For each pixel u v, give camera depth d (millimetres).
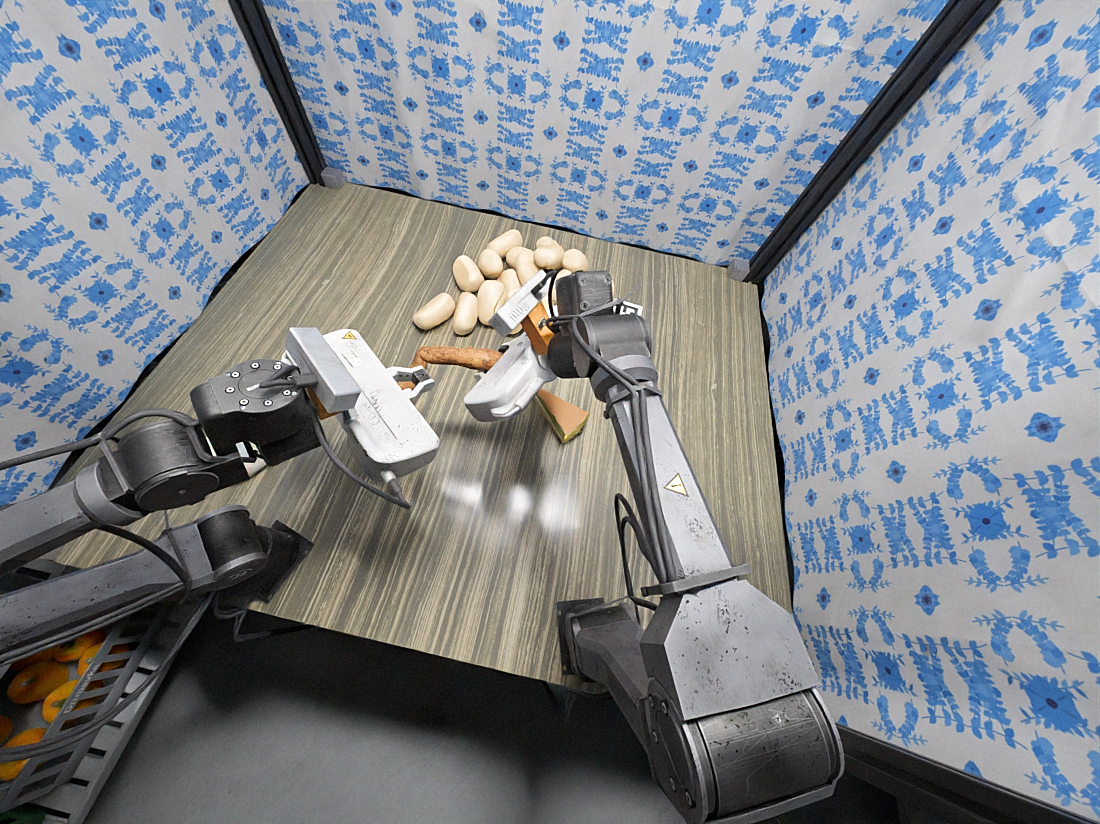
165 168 669
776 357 840
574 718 1151
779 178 800
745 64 655
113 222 601
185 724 1060
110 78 568
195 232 748
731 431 771
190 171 709
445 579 594
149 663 965
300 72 809
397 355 778
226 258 828
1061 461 357
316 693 1119
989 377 432
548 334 432
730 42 638
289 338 351
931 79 610
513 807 1046
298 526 609
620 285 936
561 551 631
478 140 867
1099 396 341
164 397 688
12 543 270
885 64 623
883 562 503
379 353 776
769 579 642
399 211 984
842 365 648
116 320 644
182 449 314
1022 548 371
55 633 359
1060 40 443
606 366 295
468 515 643
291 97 829
